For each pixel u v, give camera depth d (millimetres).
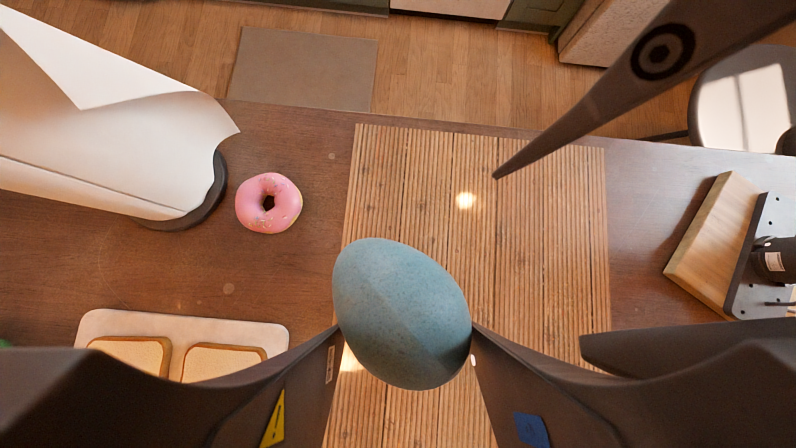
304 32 1458
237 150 399
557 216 397
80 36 1424
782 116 865
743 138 848
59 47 148
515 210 396
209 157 373
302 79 1413
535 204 399
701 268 373
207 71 1414
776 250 346
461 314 111
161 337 339
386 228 386
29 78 170
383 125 412
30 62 169
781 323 72
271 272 372
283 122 408
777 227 375
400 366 102
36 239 370
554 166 409
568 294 379
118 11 1454
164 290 364
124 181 259
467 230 389
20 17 139
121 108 231
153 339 332
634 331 91
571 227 395
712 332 78
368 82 1422
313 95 1401
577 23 1311
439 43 1483
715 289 369
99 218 377
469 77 1455
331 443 341
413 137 410
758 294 359
